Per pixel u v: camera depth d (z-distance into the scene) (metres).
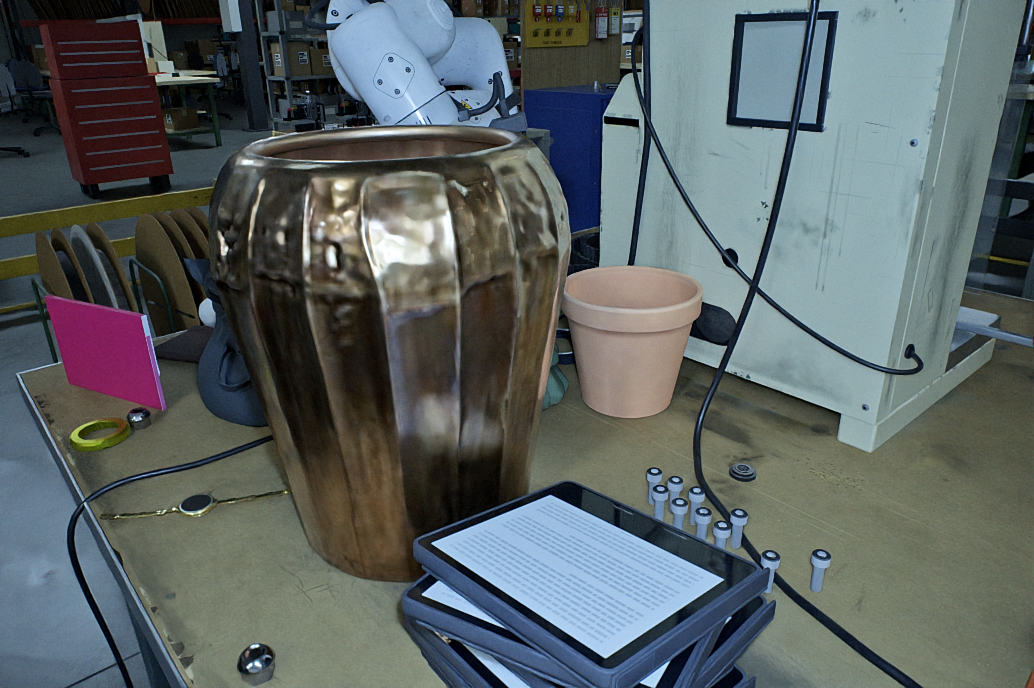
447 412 0.484
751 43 0.697
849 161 0.652
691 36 0.739
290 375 0.477
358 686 0.473
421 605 0.415
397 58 0.693
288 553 0.597
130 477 0.689
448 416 0.486
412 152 0.642
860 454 0.718
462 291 0.443
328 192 0.425
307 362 0.463
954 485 0.665
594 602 0.401
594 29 3.522
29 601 1.627
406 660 0.492
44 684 1.412
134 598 0.551
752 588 0.425
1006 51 0.656
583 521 0.491
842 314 0.696
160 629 0.522
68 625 1.557
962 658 0.482
